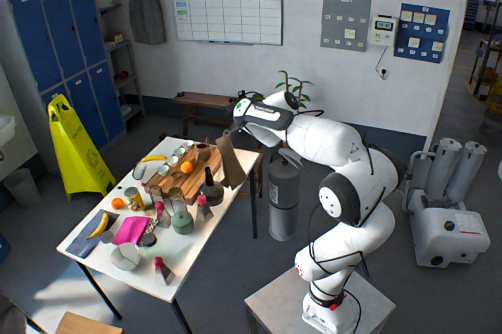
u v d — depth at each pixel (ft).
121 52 11.294
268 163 9.745
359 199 1.961
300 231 7.480
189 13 9.476
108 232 3.848
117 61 11.617
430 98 8.579
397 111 9.192
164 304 5.869
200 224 4.509
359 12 7.903
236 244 7.187
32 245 6.936
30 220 7.661
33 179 8.928
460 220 5.965
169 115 12.361
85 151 7.723
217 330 5.444
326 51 8.887
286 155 6.129
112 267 3.838
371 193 2.005
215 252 6.995
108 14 10.448
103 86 9.593
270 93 10.331
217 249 7.066
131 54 10.997
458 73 16.908
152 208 4.775
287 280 3.920
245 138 10.954
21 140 8.280
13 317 4.039
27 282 6.026
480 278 6.000
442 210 6.241
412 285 6.064
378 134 9.866
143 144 10.791
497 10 11.582
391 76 8.642
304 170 9.427
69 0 7.447
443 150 6.207
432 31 7.421
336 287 3.049
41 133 8.240
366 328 3.310
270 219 7.130
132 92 12.307
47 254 6.740
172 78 11.253
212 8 9.149
